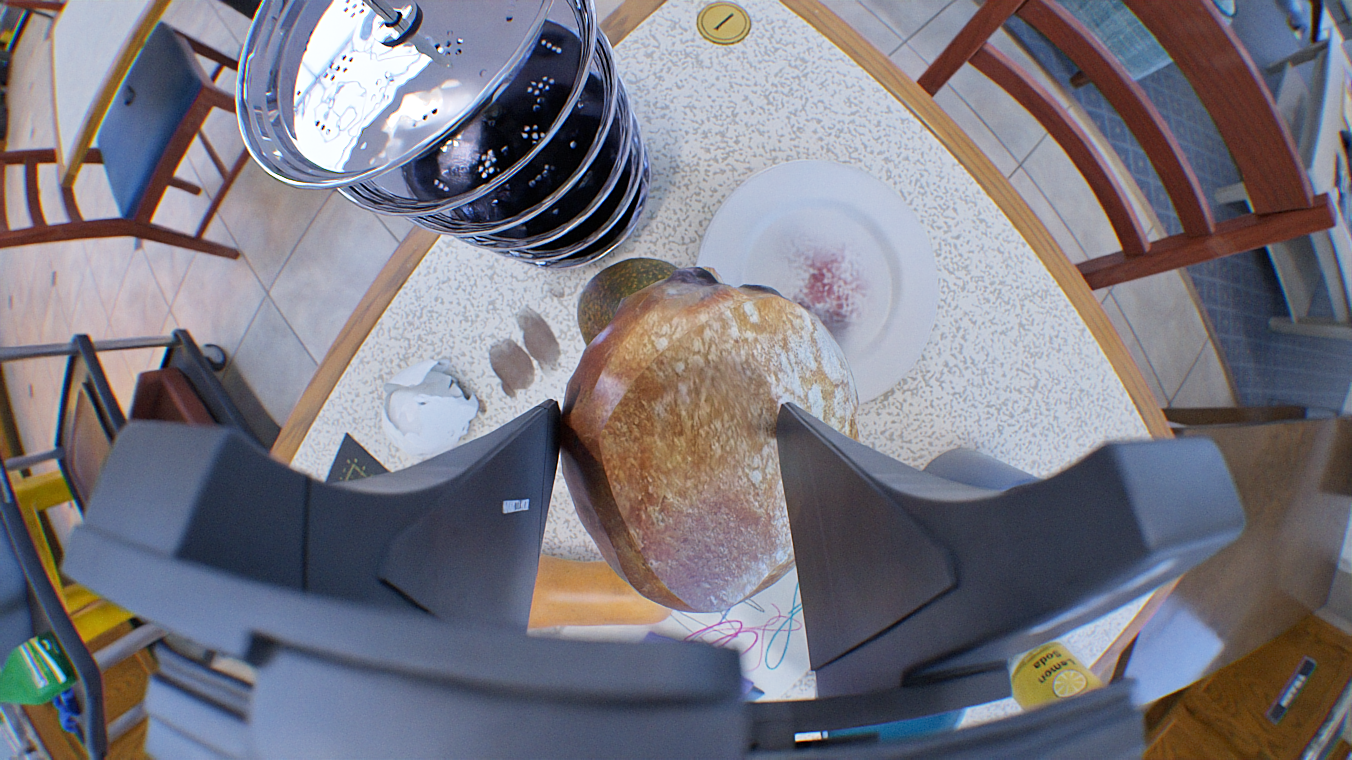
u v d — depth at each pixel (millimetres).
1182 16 223
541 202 206
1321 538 586
